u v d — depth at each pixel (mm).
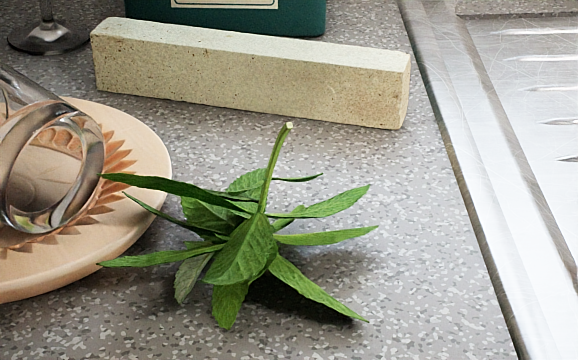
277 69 631
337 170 594
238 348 465
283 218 527
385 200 567
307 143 620
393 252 527
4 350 465
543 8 791
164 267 516
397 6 795
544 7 792
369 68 614
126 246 513
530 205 559
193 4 733
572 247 538
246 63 635
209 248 487
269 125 638
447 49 725
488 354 463
